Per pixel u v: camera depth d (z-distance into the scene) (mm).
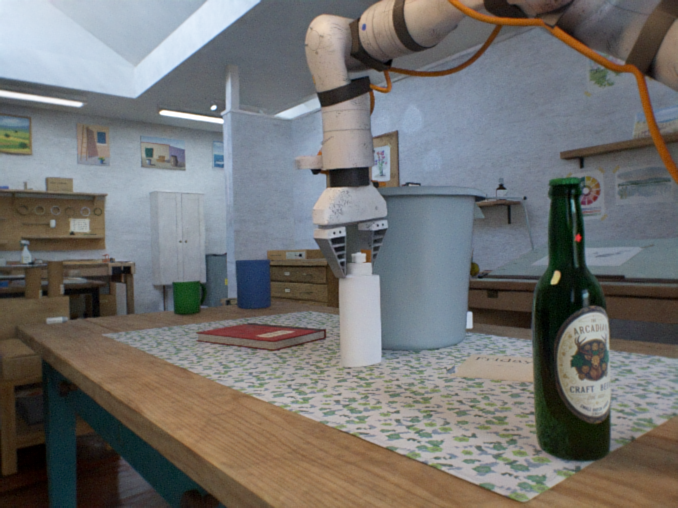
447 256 861
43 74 5063
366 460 426
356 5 3654
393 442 460
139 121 6624
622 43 475
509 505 346
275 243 4957
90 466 2300
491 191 3316
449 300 871
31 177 5871
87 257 6228
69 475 1338
